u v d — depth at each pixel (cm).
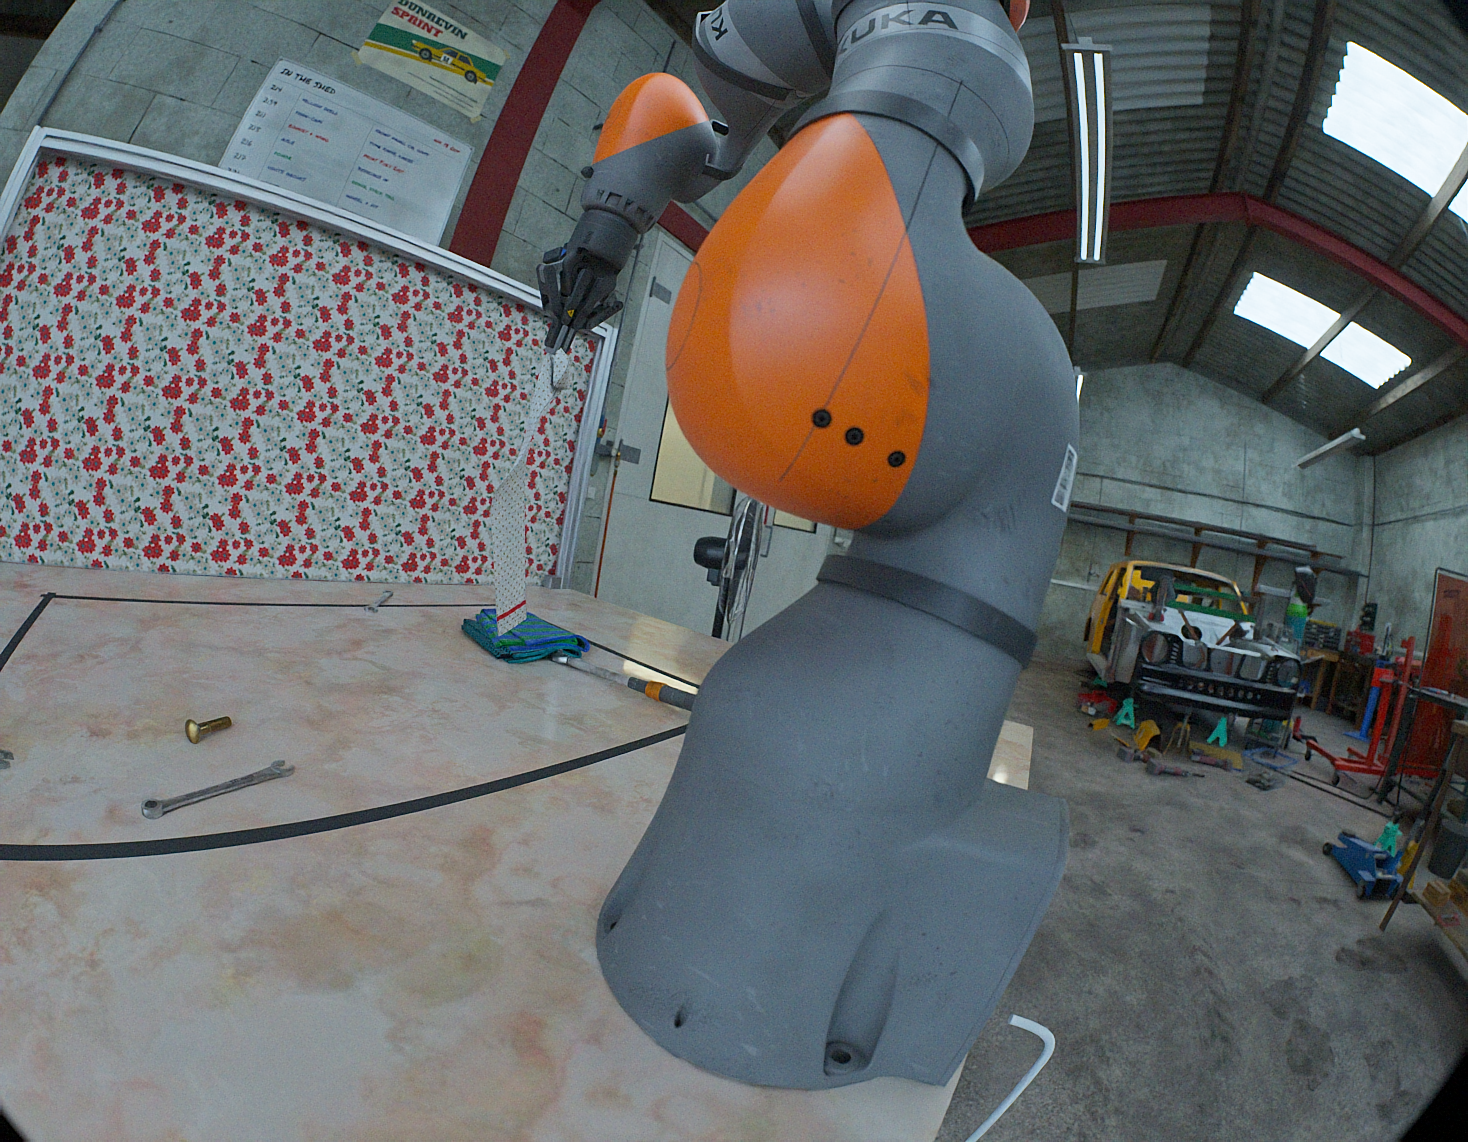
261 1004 13.1
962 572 23.5
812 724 21.6
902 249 18.5
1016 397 20.0
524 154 180.9
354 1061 12.9
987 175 22.5
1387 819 116.0
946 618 22.4
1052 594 737.1
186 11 49.8
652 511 294.2
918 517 23.6
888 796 20.0
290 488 89.7
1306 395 442.2
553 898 30.1
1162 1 131.2
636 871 28.5
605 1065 17.5
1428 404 222.7
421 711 53.6
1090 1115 48.1
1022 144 22.5
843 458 21.0
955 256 18.9
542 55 169.1
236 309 71.8
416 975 19.9
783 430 20.7
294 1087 9.8
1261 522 536.9
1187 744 304.4
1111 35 178.7
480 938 24.5
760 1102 16.2
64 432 46.2
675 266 272.9
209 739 32.3
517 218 188.9
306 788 32.6
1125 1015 75.4
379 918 23.0
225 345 71.9
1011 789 24.7
